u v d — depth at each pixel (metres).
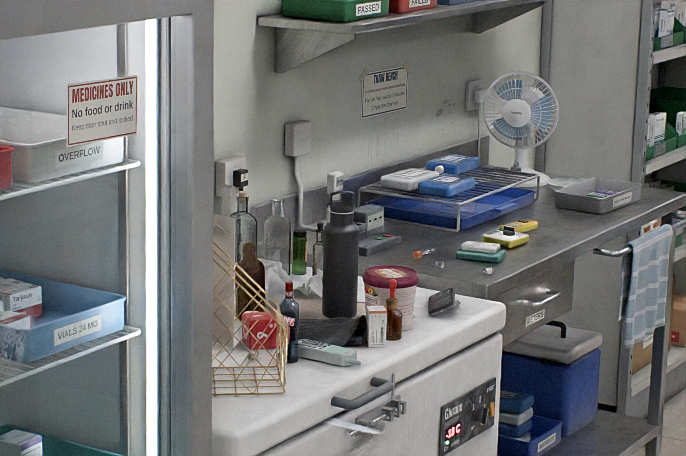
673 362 5.734
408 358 3.371
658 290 4.506
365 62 4.475
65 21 2.385
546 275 4.088
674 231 4.819
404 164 4.692
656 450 4.957
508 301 3.929
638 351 5.589
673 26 5.462
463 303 3.705
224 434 2.909
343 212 3.507
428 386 3.469
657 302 4.514
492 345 3.695
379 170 4.581
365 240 4.091
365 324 3.392
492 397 3.719
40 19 2.341
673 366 5.740
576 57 5.305
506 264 3.989
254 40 4.034
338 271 3.523
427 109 4.794
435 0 4.297
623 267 4.394
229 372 3.213
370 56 4.492
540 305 3.990
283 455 3.035
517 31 5.202
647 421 4.954
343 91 4.403
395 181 4.384
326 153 4.377
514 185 4.509
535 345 4.815
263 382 3.162
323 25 3.933
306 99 4.261
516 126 4.784
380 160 4.614
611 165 5.311
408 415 3.414
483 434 3.722
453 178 4.392
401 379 3.363
